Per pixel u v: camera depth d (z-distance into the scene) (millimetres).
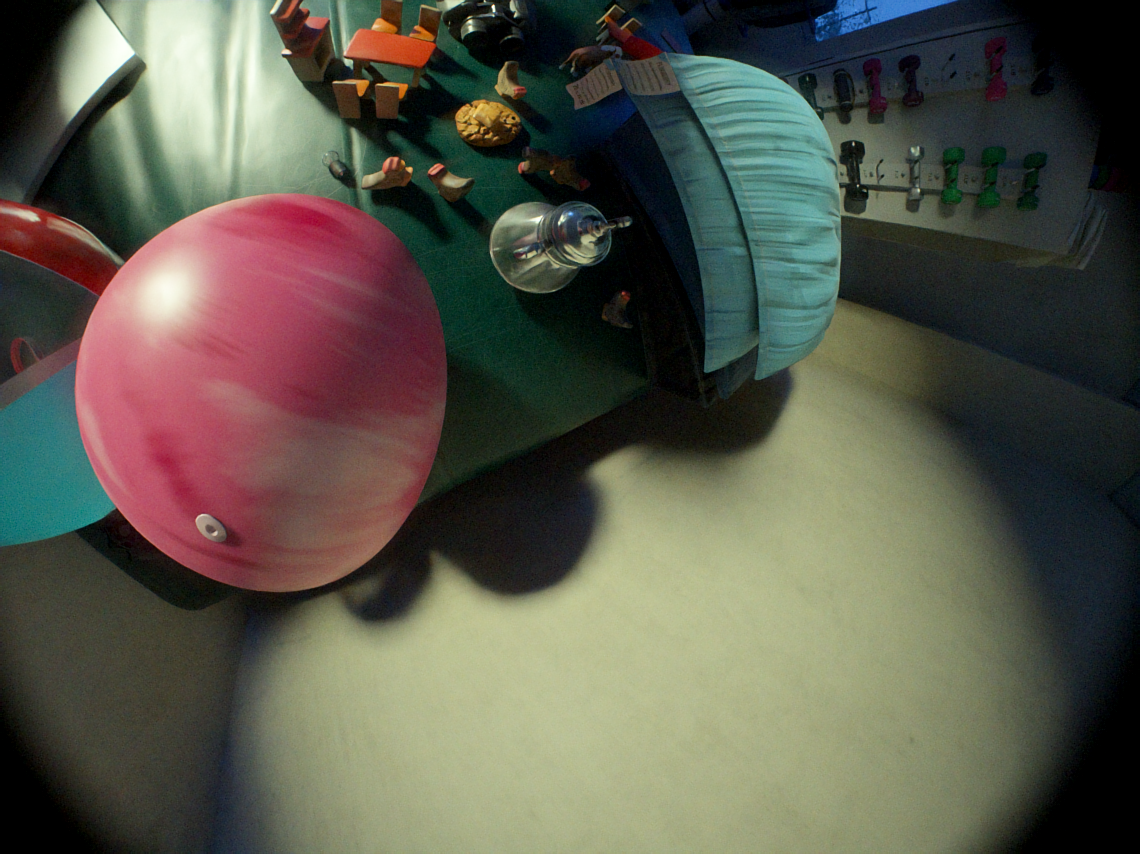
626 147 236
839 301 777
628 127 202
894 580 154
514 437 444
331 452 75
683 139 148
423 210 229
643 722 202
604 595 438
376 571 530
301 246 50
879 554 220
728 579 385
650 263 373
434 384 143
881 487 330
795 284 191
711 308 288
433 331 140
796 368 976
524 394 423
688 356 419
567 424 494
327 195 145
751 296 250
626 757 151
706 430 771
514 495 714
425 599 465
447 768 134
